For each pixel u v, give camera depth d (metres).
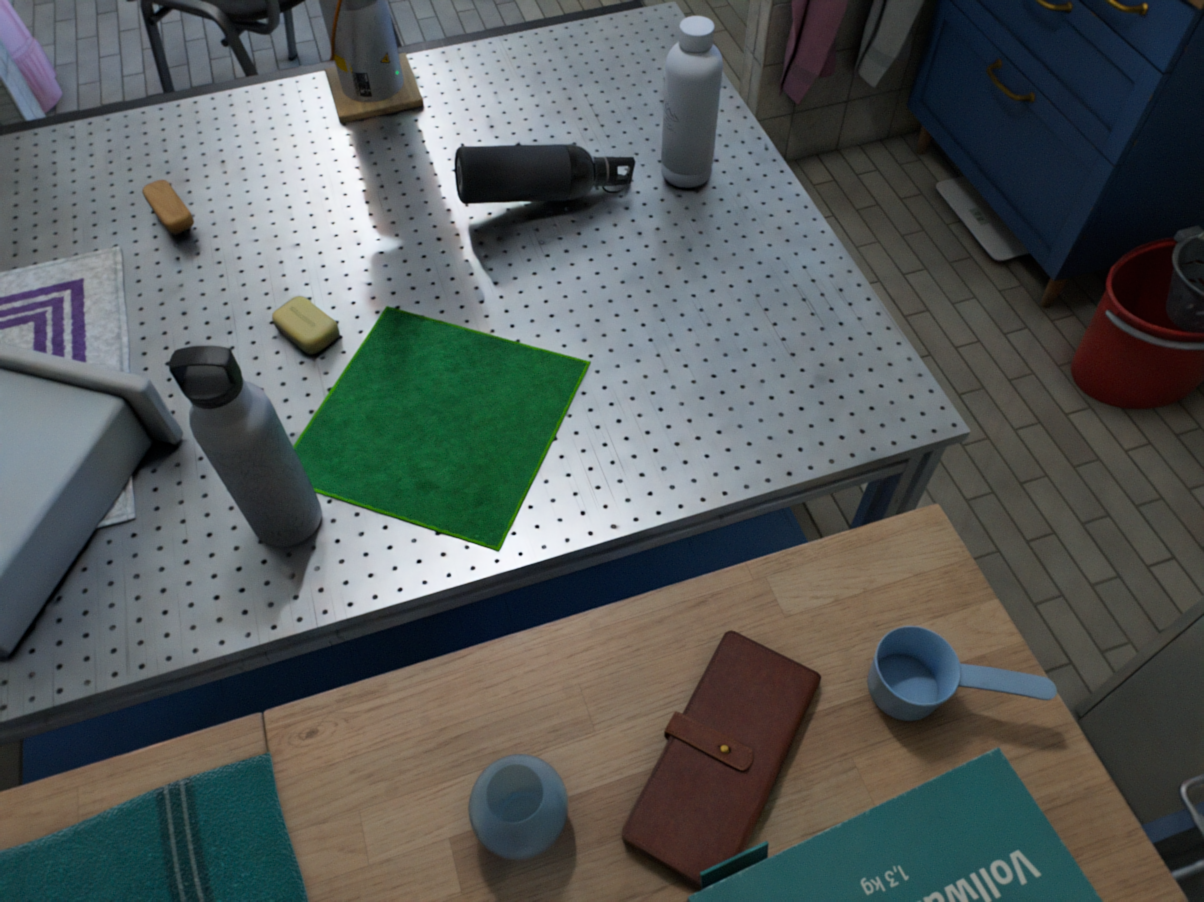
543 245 1.242
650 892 0.698
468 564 0.977
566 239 1.248
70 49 2.882
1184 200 2.012
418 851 0.716
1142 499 1.933
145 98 1.438
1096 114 1.864
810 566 0.849
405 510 1.012
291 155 1.353
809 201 1.285
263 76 1.466
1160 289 2.089
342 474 1.040
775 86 2.331
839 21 2.099
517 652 0.806
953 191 2.434
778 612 0.824
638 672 0.794
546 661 0.801
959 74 2.234
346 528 1.004
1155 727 1.477
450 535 0.995
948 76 2.276
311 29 2.930
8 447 0.961
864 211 2.430
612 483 1.032
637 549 1.054
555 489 1.028
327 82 1.450
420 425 1.076
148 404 1.001
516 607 1.556
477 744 0.762
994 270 2.306
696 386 1.106
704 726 0.747
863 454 1.049
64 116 1.415
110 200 1.303
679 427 1.073
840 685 0.786
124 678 0.912
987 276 2.297
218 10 2.112
